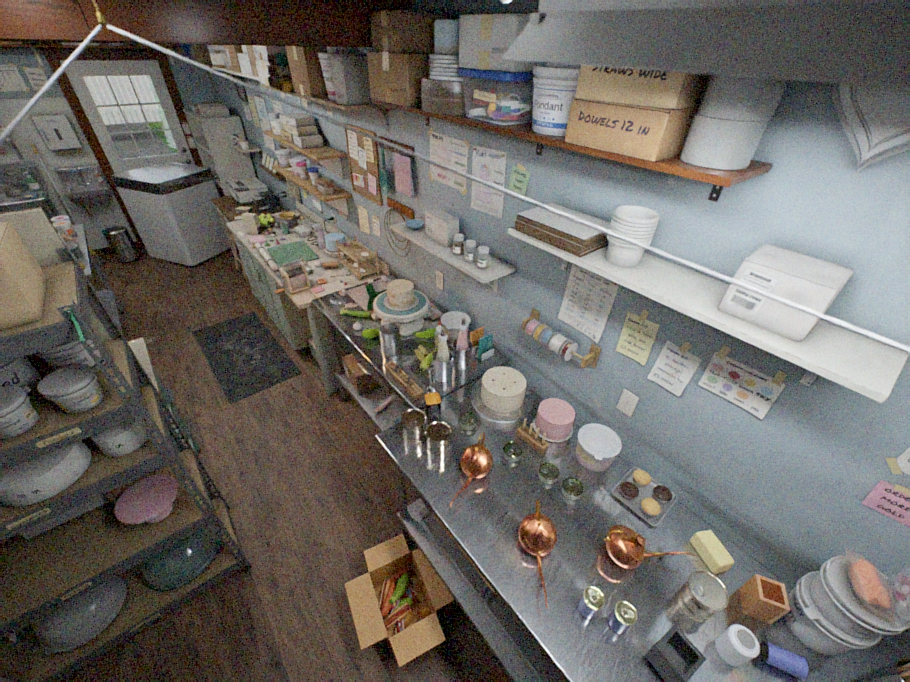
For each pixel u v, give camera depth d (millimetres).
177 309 4075
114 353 1519
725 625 1174
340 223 3321
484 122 1370
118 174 4406
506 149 1634
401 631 1731
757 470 1306
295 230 3576
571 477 1516
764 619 1178
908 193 832
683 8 464
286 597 2015
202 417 2942
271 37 1509
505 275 1929
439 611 1982
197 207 4654
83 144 4419
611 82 973
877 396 812
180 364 3403
